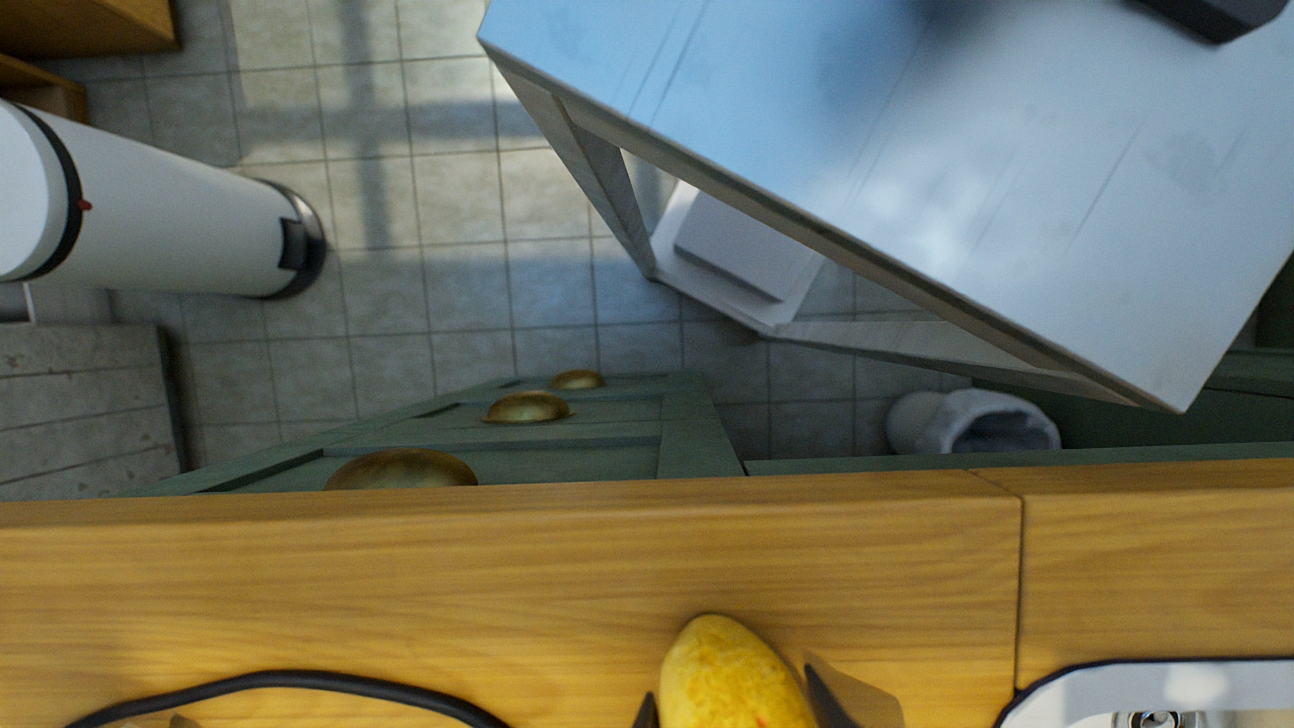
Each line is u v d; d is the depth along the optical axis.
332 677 0.184
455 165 0.993
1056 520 0.173
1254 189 0.170
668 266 0.858
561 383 0.699
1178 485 0.177
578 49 0.171
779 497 0.184
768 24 0.168
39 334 0.811
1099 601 0.176
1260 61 0.165
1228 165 0.169
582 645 0.184
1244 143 0.168
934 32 0.167
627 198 0.400
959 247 0.175
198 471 0.331
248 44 0.976
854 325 0.478
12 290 0.990
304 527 0.182
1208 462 0.201
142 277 0.756
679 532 0.177
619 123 0.181
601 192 0.335
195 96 0.992
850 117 0.171
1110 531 0.173
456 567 0.182
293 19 0.968
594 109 0.180
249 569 0.185
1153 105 0.168
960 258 0.176
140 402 0.959
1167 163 0.170
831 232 0.180
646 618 0.182
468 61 0.968
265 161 1.004
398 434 0.427
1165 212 0.172
